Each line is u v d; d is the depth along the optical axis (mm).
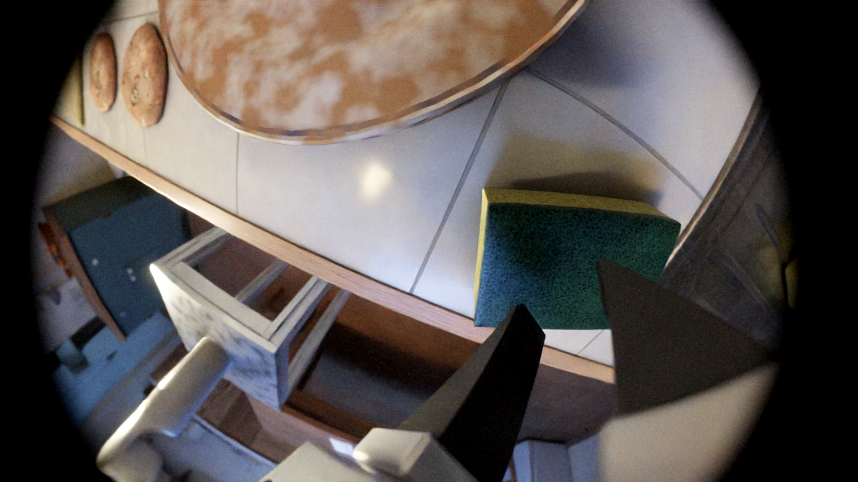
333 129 88
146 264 1112
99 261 758
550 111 95
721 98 61
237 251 1472
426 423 55
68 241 545
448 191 124
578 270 97
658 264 86
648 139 87
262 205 151
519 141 105
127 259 954
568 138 99
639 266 89
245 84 85
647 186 98
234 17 76
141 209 981
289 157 131
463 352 1492
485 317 121
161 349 1763
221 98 88
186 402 296
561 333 156
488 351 74
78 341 1484
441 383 1719
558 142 101
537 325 92
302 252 161
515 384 69
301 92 85
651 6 55
